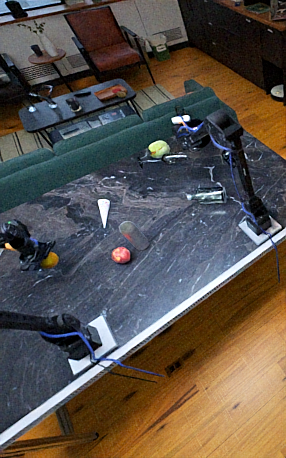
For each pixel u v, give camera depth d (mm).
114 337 1047
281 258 2069
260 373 1603
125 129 1755
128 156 1709
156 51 4067
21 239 971
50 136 2845
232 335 1735
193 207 1444
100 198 1494
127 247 1298
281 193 1496
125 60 3396
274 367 1621
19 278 1208
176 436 1431
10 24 3149
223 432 1438
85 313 1108
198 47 4453
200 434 1435
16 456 1360
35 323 788
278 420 1466
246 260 1249
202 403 1517
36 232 1360
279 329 1753
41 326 818
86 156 1660
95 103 2704
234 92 3599
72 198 1497
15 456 1354
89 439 1372
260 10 2934
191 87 2428
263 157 1683
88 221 1397
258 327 1763
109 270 1225
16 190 1539
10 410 912
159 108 1835
